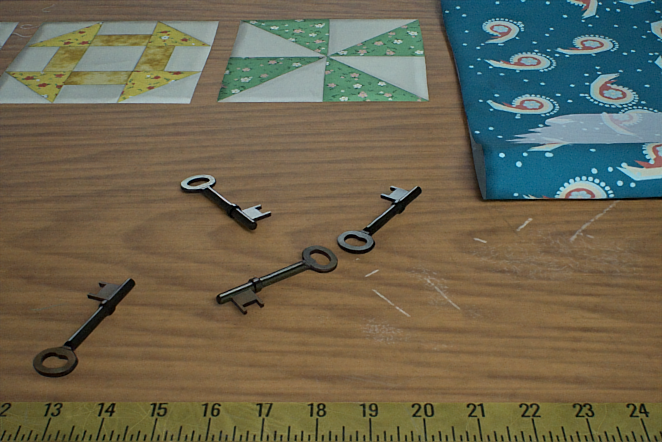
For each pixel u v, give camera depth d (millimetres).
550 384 441
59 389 444
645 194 565
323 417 424
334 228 554
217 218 565
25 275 520
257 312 489
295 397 437
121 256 533
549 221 556
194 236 549
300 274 516
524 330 474
